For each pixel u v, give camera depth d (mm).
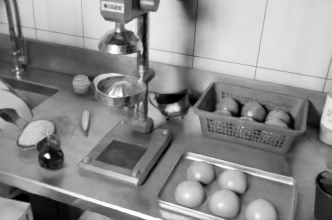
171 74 1290
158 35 1263
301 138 1124
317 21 1070
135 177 911
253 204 828
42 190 920
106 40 815
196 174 920
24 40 1453
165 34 1252
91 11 1314
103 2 784
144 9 814
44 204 1875
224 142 1092
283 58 1148
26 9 1407
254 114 1130
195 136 1114
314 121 1182
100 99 870
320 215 824
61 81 1397
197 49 1235
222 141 1096
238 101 1211
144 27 934
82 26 1353
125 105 859
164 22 1235
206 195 892
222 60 1220
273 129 999
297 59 1135
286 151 1042
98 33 1342
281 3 1083
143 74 978
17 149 1028
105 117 1188
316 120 1178
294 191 913
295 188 920
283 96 1159
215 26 1180
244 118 1086
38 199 1875
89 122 1159
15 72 1440
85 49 1377
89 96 1304
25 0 1392
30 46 1455
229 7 1140
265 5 1101
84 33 1362
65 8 1346
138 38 838
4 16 1458
